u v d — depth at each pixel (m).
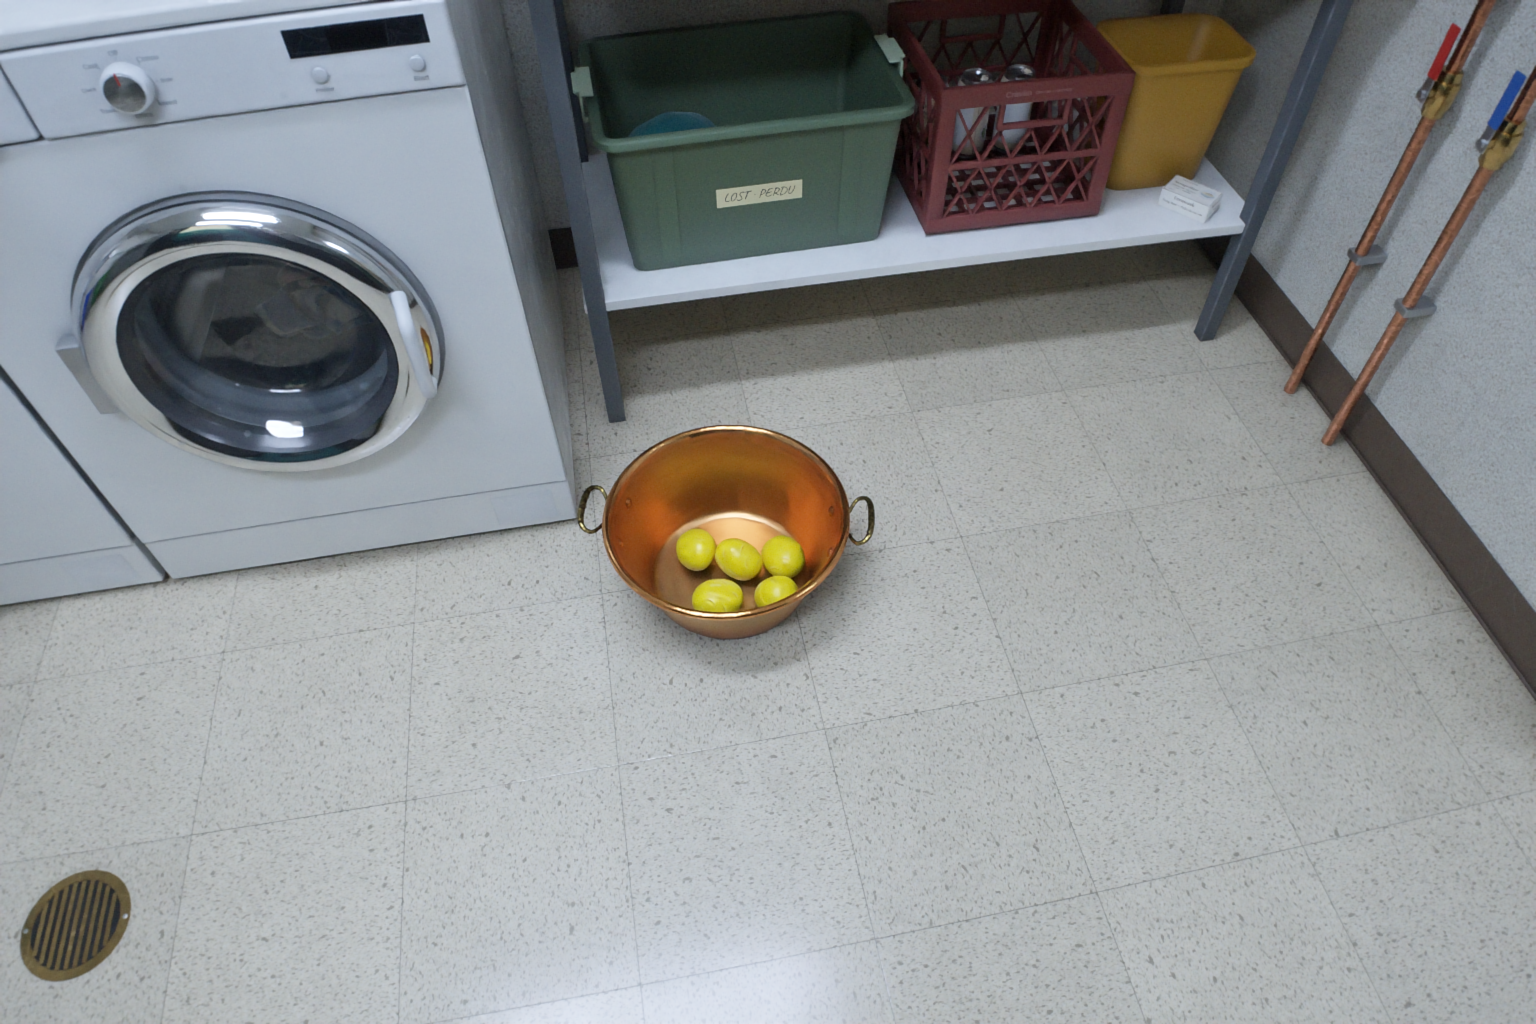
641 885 1.306
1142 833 1.341
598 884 1.307
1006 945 1.250
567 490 1.630
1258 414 1.851
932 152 1.633
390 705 1.482
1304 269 1.857
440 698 1.489
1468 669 1.493
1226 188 1.846
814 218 1.676
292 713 1.474
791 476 1.627
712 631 1.502
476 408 1.454
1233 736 1.430
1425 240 1.550
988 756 1.418
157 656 1.539
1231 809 1.359
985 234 1.755
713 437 1.626
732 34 1.725
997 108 1.852
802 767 1.412
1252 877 1.298
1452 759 1.398
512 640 1.553
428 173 1.158
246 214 1.119
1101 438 1.816
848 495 1.735
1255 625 1.552
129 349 1.228
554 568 1.642
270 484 1.492
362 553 1.667
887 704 1.474
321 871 1.320
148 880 1.310
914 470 1.771
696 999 1.214
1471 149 1.430
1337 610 1.567
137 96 0.999
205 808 1.377
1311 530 1.672
